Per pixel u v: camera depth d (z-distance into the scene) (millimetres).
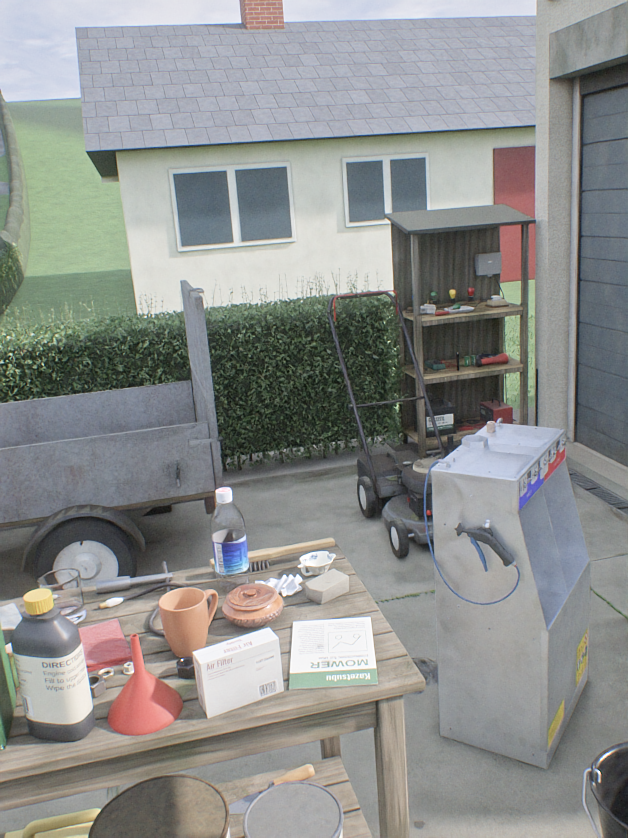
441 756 2195
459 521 2049
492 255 4724
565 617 2146
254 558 1698
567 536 2380
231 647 1241
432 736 2278
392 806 1346
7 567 3599
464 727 2225
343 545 3567
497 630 2079
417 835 1932
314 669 1332
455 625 2145
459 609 2124
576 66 3906
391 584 3179
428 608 2976
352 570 1682
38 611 1156
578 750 2179
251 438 4508
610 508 3748
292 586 1607
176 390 3910
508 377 6491
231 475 4604
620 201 3979
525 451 2127
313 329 4432
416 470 3567
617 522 3591
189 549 3645
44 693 1180
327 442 4649
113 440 3074
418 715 2374
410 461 3763
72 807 2109
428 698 2449
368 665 1332
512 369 4626
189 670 1334
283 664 1360
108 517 3025
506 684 2110
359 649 1381
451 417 4698
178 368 4305
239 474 4611
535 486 2066
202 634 1394
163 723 1217
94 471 3087
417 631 2826
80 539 3025
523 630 2037
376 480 3841
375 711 1302
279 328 4348
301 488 4308
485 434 2298
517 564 1994
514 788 2059
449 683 2210
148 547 3700
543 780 2079
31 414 3772
